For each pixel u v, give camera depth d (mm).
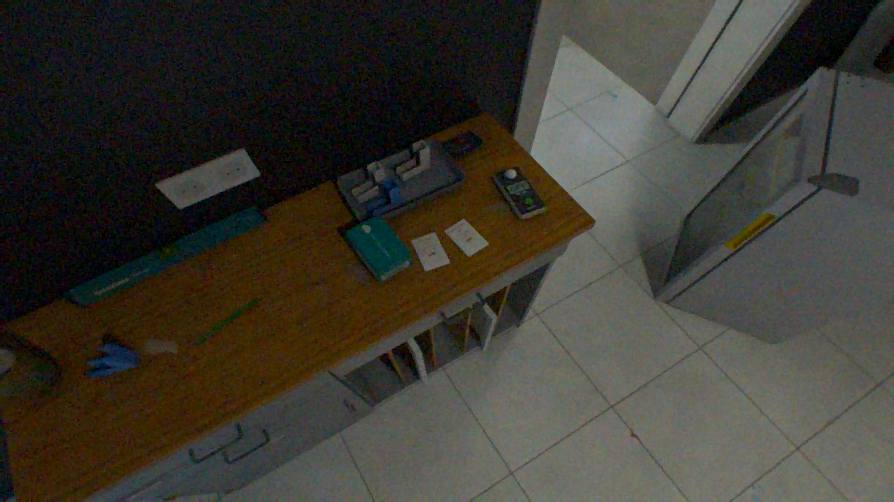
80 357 852
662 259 1919
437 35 875
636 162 2180
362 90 890
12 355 742
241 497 1515
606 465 1538
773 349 1720
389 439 1593
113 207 812
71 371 839
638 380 1675
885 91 1209
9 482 1454
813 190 1072
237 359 844
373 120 974
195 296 909
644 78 2465
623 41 2621
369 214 989
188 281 926
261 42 706
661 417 1609
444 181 1035
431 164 1060
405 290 905
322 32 746
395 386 1588
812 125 1155
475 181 1036
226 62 703
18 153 654
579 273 1895
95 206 791
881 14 2046
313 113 873
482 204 1004
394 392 1578
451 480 1526
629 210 2045
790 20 1635
